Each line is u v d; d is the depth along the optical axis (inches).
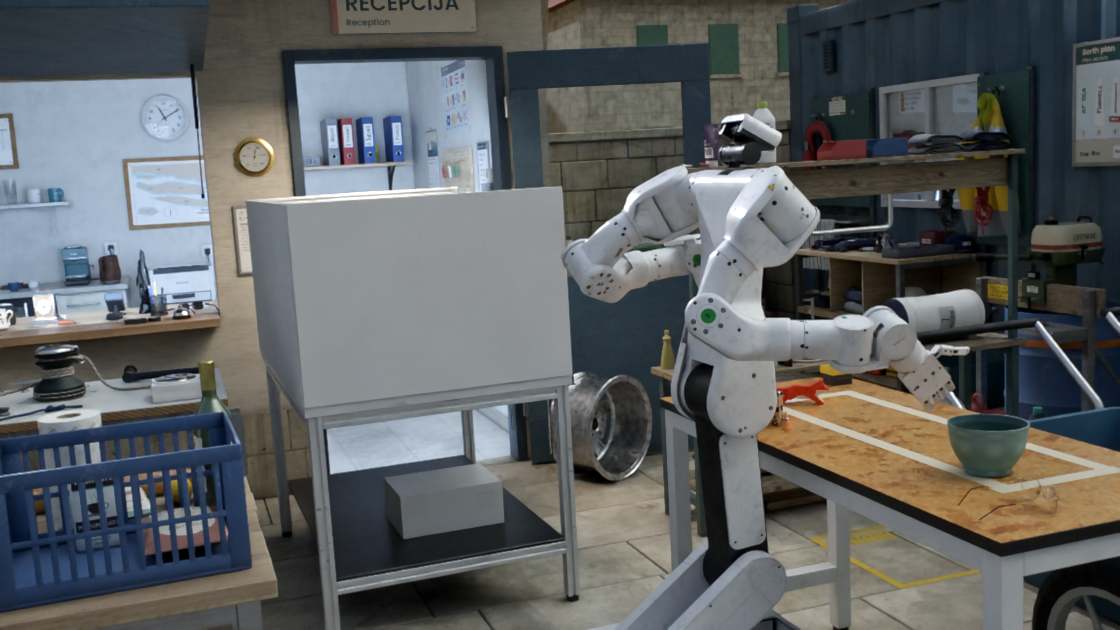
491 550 147.23
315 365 135.53
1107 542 79.24
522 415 225.31
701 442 99.05
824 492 96.84
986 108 246.91
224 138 201.31
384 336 138.12
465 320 141.55
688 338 99.89
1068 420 127.01
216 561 73.92
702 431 98.45
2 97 283.99
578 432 203.05
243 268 204.76
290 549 180.39
